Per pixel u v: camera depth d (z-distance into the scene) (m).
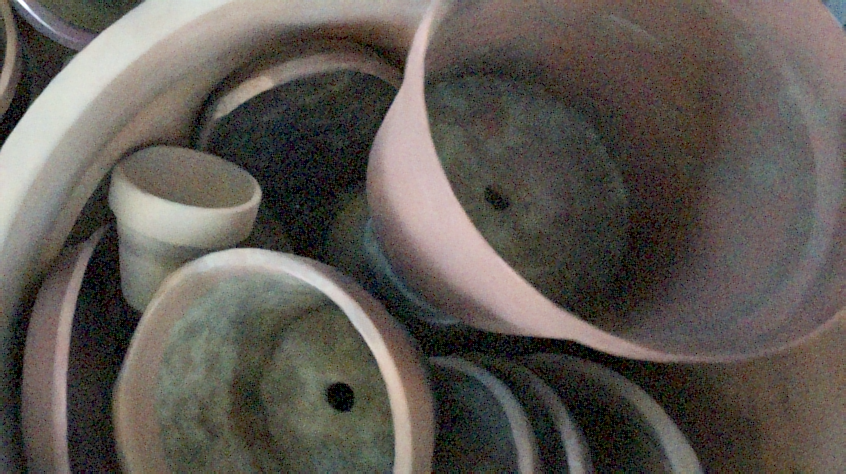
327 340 0.504
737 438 0.460
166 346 0.468
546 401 0.441
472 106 0.498
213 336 0.487
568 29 0.455
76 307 0.501
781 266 0.364
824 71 0.373
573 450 0.416
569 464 0.414
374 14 0.497
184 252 0.460
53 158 0.435
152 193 0.517
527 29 0.462
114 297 0.555
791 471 0.435
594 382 0.460
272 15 0.481
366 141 0.569
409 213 0.401
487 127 0.494
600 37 0.451
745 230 0.396
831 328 0.417
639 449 0.439
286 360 0.515
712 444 0.473
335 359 0.499
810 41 0.376
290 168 0.584
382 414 0.479
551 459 0.443
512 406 0.437
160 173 0.518
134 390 0.457
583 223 0.476
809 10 0.372
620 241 0.474
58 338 0.425
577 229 0.475
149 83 0.478
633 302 0.431
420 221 0.390
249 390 0.512
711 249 0.410
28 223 0.442
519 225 0.475
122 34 0.439
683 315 0.385
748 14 0.393
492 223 0.474
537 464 0.418
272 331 0.514
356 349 0.493
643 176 0.470
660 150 0.457
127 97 0.470
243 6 0.459
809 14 0.372
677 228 0.440
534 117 0.497
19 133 0.428
